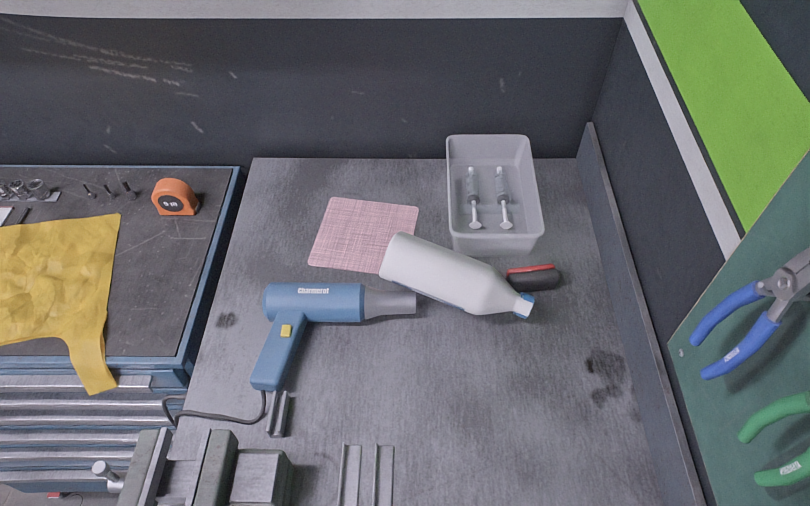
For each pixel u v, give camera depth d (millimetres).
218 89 1047
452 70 1004
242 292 943
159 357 892
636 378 817
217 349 877
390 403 817
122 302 953
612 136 968
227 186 1123
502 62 990
